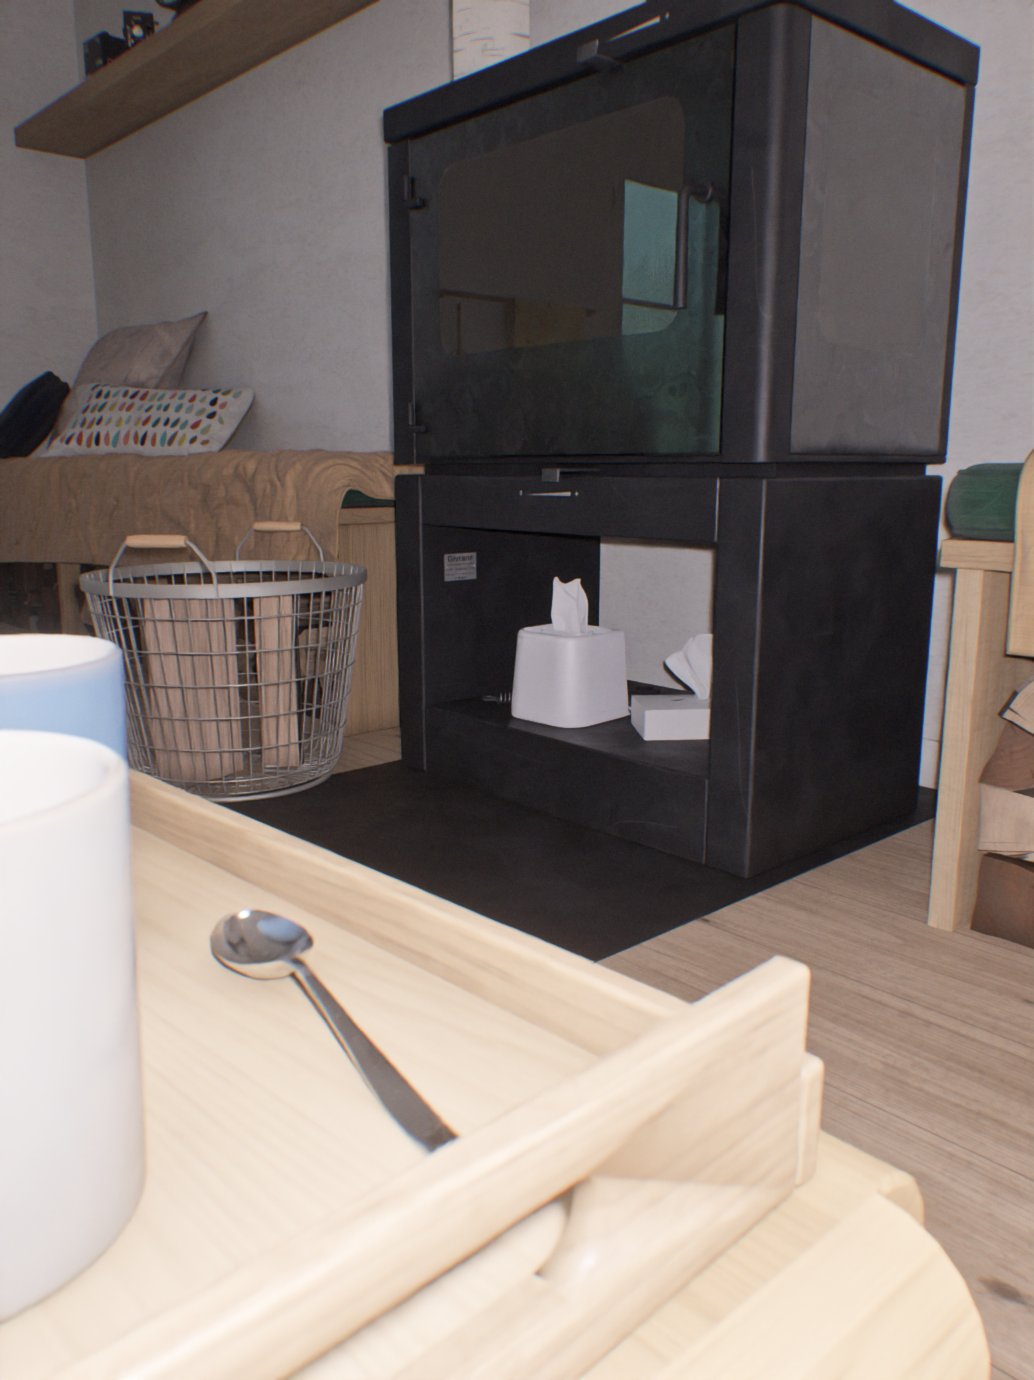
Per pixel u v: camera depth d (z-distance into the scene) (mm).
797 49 1211
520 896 1348
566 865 1453
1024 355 1615
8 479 3245
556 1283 194
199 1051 291
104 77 3196
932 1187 806
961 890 1246
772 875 1417
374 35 2627
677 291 1287
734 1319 212
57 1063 195
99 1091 206
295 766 1943
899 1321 221
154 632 1770
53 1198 198
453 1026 304
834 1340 212
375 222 2724
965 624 1183
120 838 209
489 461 1691
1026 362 1614
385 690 2201
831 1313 217
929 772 1806
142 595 1599
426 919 333
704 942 1222
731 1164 225
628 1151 197
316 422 3045
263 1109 265
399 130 1694
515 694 1758
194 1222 225
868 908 1316
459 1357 178
